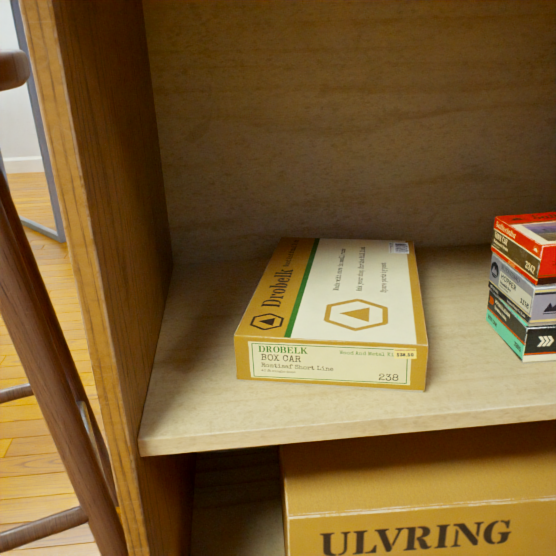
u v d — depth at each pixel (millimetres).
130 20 571
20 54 510
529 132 773
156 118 720
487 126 765
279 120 735
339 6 688
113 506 606
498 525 583
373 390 507
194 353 576
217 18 681
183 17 677
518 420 486
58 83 327
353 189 782
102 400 415
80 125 352
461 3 700
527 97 754
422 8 698
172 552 604
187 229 782
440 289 694
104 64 434
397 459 629
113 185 436
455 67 730
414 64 724
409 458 630
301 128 742
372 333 500
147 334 543
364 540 580
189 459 827
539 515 581
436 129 760
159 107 715
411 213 804
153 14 673
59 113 334
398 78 729
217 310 662
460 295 677
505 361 543
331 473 613
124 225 468
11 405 1263
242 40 693
